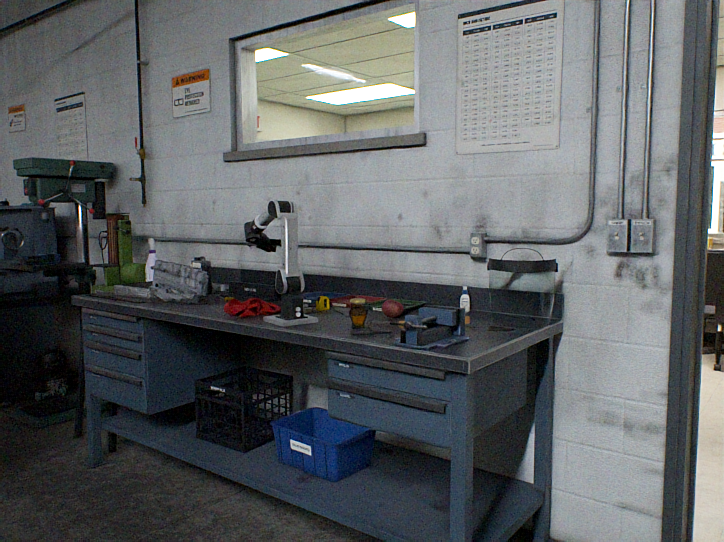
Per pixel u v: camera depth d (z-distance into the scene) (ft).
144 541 7.811
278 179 10.330
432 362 5.748
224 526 8.175
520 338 6.431
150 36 12.218
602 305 7.204
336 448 7.754
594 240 7.202
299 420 8.913
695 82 6.424
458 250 8.244
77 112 14.151
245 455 8.759
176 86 11.814
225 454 8.799
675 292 6.675
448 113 8.254
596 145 7.104
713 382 14.925
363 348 6.248
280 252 10.438
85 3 13.595
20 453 10.714
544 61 7.388
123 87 12.940
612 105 6.961
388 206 8.981
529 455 7.921
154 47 12.165
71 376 13.836
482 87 7.910
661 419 6.903
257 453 8.830
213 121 11.241
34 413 12.236
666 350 6.816
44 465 10.196
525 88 7.560
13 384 13.560
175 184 12.095
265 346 10.854
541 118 7.466
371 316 7.759
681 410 6.755
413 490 7.626
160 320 9.111
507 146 7.763
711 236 19.330
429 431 5.959
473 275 8.217
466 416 5.711
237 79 10.969
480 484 7.785
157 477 9.708
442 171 8.381
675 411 6.770
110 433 10.732
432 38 8.315
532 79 7.496
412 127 8.791
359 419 6.496
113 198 13.518
